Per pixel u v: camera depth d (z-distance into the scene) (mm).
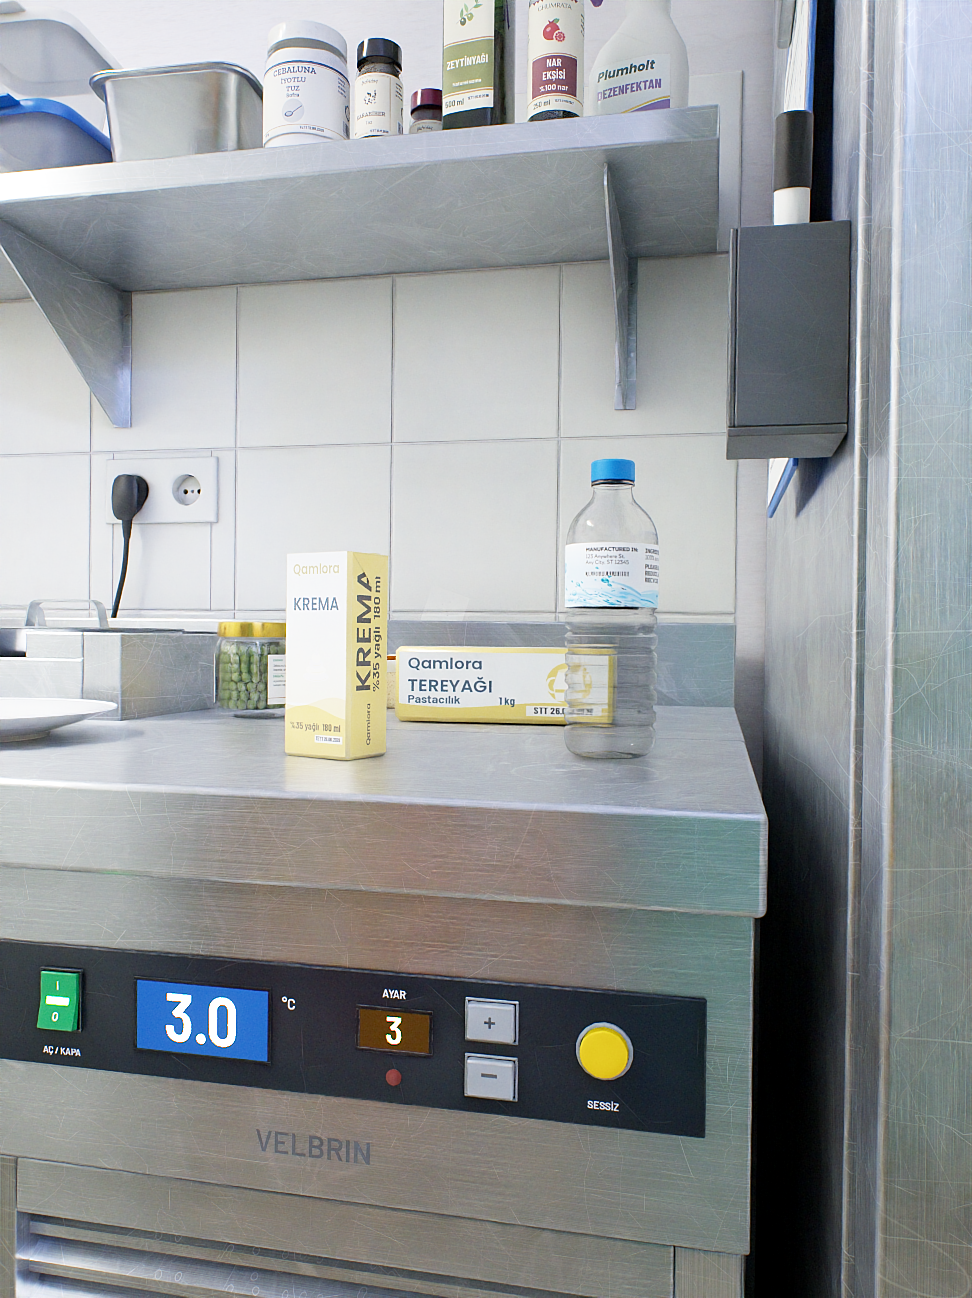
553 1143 471
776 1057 830
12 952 529
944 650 348
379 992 487
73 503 1314
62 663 854
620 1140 465
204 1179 509
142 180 993
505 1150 476
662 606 1156
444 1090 480
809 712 591
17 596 1332
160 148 1035
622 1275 475
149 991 512
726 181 1136
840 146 479
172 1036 510
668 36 1018
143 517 1285
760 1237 1028
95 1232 547
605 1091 464
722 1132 455
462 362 1202
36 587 1326
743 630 1138
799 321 438
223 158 975
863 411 415
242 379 1262
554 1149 471
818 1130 513
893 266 352
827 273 435
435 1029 481
